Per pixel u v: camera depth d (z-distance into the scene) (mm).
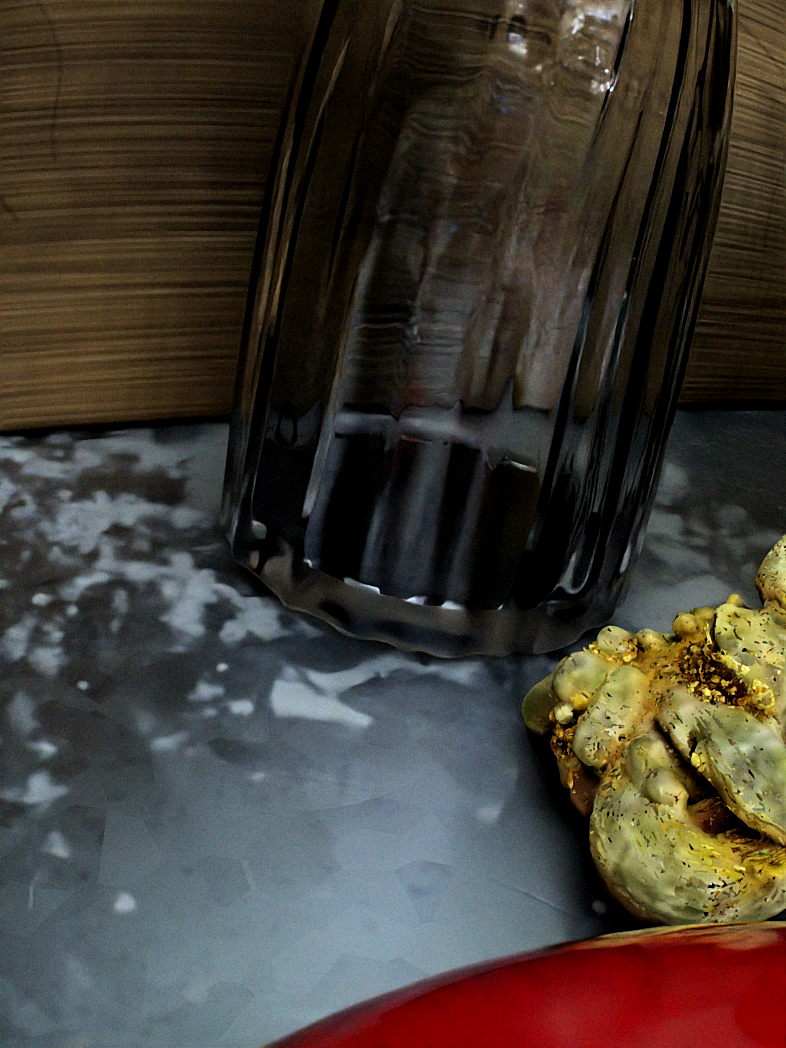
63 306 192
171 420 220
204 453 210
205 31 172
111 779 122
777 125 243
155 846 114
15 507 178
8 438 202
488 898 115
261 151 193
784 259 271
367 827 123
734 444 268
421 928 109
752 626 116
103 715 133
